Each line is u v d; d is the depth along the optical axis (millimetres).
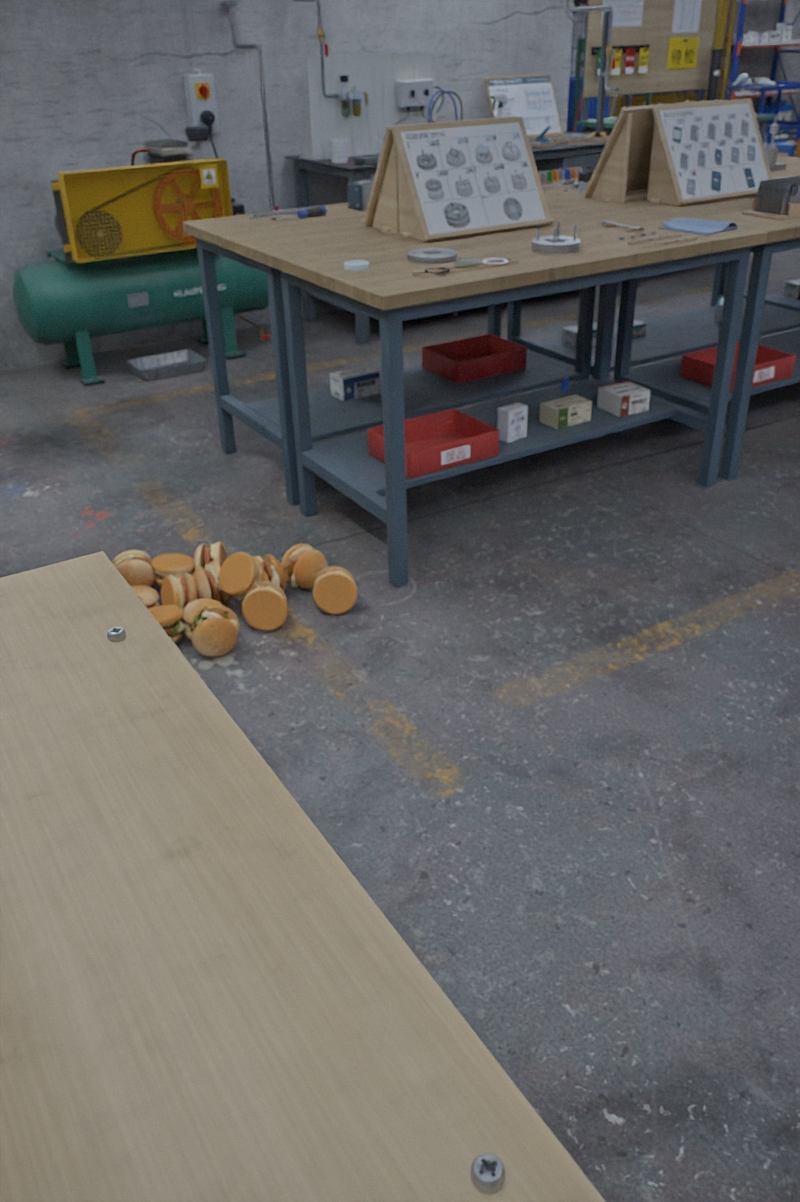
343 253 2703
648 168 3482
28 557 2914
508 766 2038
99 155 4430
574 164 5006
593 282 2611
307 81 4776
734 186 3348
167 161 4185
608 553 2846
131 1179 261
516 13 5199
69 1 4121
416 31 4956
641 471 3360
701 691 2249
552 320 5106
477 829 1880
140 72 4375
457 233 2827
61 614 518
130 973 319
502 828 1881
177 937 331
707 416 3181
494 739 2116
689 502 3134
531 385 3500
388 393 2428
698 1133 1356
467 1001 1549
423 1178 259
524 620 2537
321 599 2561
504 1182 258
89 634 500
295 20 4628
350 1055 291
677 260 2736
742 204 3256
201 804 388
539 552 2862
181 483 3368
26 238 4415
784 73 10814
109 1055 293
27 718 440
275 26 4592
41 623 511
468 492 3244
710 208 3202
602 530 2976
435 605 2614
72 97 4276
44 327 4177
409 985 312
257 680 2331
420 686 2294
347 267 2504
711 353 3578
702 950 1623
